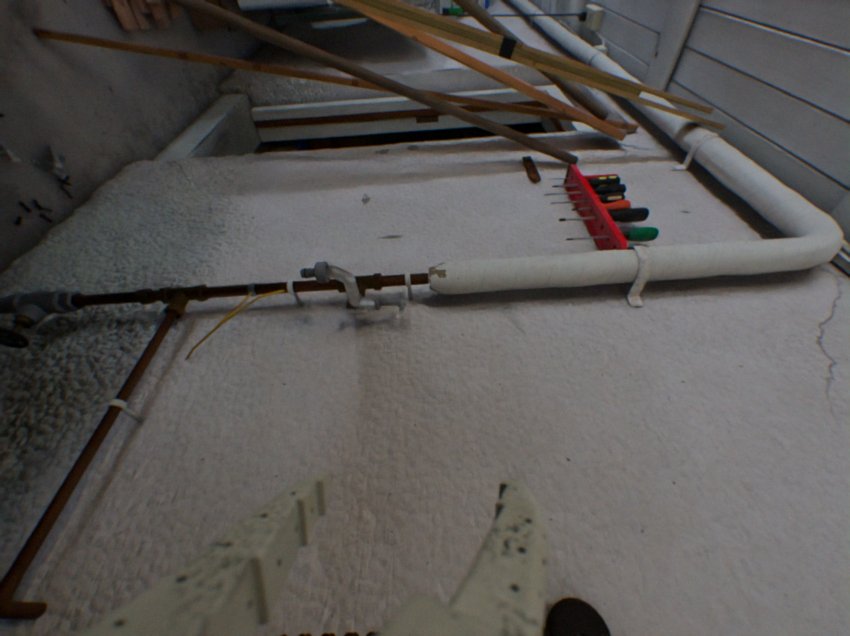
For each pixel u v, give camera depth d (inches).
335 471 19.47
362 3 30.59
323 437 20.72
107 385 24.13
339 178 41.80
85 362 25.57
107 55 45.62
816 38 30.15
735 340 23.56
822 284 26.59
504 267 24.85
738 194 32.53
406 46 83.27
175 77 58.02
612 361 23.08
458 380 22.82
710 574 15.59
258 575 2.87
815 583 15.21
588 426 20.28
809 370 21.89
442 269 25.08
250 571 2.81
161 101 54.59
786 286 26.60
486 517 17.56
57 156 37.74
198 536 17.73
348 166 43.87
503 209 35.59
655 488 18.00
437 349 24.50
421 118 73.38
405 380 22.94
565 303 26.66
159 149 53.57
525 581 2.58
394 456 19.73
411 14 31.11
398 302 24.39
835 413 19.91
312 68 74.97
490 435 20.27
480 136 104.67
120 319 28.28
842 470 18.09
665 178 37.68
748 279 27.30
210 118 62.33
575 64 33.77
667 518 17.09
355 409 21.75
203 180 43.55
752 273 25.54
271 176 43.06
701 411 20.55
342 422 21.22
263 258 32.34
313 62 78.02
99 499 19.09
